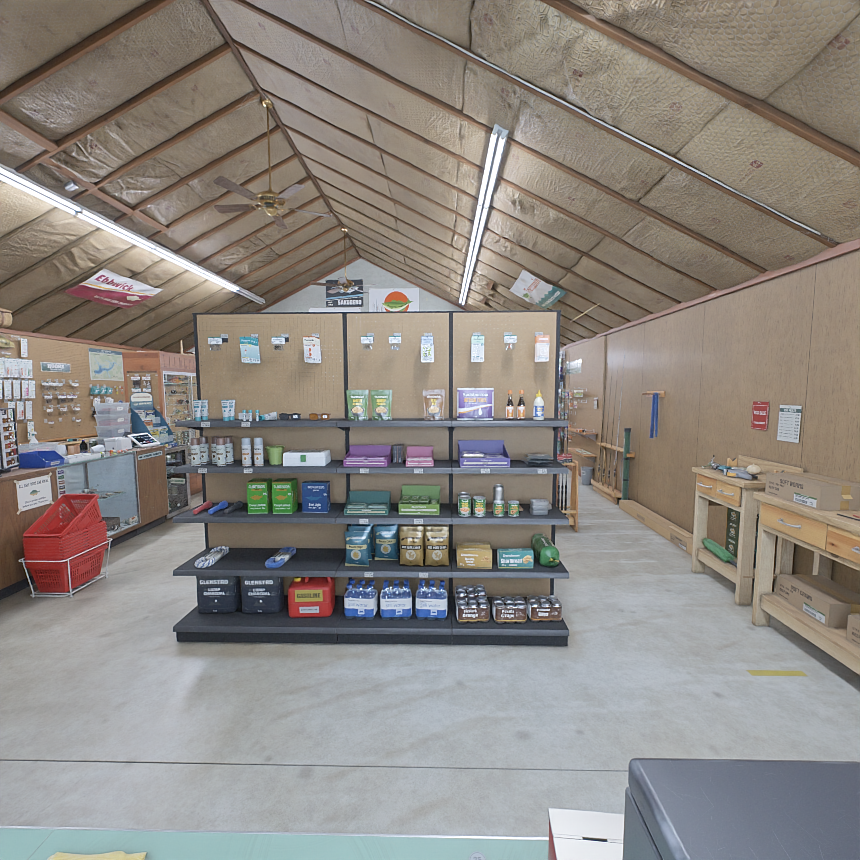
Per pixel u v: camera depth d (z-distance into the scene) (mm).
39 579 3192
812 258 2862
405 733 1927
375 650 2544
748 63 1888
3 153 3737
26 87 3339
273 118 4831
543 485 2876
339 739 1894
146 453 4670
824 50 1738
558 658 2463
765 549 2742
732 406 3696
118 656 2494
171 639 2664
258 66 3950
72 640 2656
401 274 9488
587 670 2356
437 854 592
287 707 2087
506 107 2909
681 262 3629
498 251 5441
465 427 2852
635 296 4782
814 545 2328
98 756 1810
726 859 284
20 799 1620
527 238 4655
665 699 2134
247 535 2957
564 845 519
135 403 5052
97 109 3773
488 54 2559
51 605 3093
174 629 2592
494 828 1507
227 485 2927
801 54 1768
